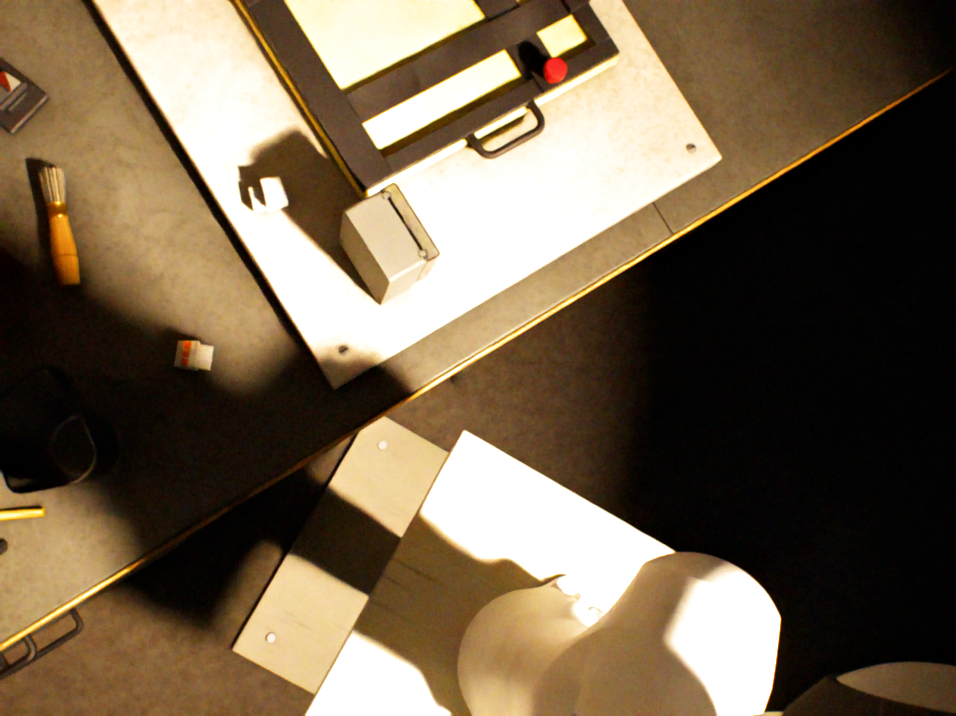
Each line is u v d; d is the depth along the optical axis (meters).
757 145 1.003
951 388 2.025
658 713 0.561
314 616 1.691
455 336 0.907
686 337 1.926
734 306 1.957
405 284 0.837
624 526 0.969
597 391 1.872
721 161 0.992
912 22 1.067
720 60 1.010
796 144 1.012
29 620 0.798
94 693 1.615
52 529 0.813
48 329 0.838
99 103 0.877
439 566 0.927
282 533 1.715
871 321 2.012
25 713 1.588
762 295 1.973
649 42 0.997
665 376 1.904
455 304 0.887
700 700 0.561
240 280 0.877
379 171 0.865
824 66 1.034
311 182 0.878
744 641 0.576
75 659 1.617
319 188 0.879
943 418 2.010
